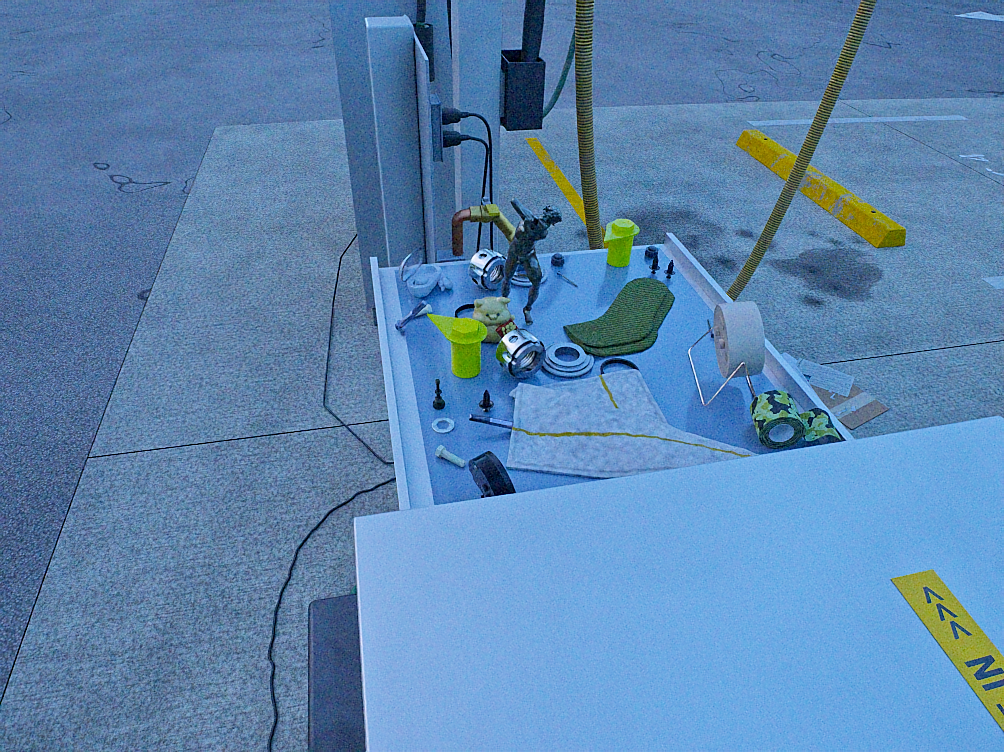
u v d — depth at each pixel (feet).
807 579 1.604
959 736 1.308
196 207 11.240
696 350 3.184
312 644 1.632
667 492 1.818
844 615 1.527
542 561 1.633
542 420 2.695
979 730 1.317
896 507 1.789
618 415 2.673
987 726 1.323
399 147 3.992
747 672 1.416
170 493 6.271
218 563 5.673
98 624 5.181
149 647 5.047
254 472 6.513
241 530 5.956
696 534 1.707
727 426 2.765
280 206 11.317
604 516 1.748
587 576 1.601
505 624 1.496
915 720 1.334
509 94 4.906
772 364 3.071
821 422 2.651
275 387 7.540
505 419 2.769
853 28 5.818
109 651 5.007
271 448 6.778
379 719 1.323
